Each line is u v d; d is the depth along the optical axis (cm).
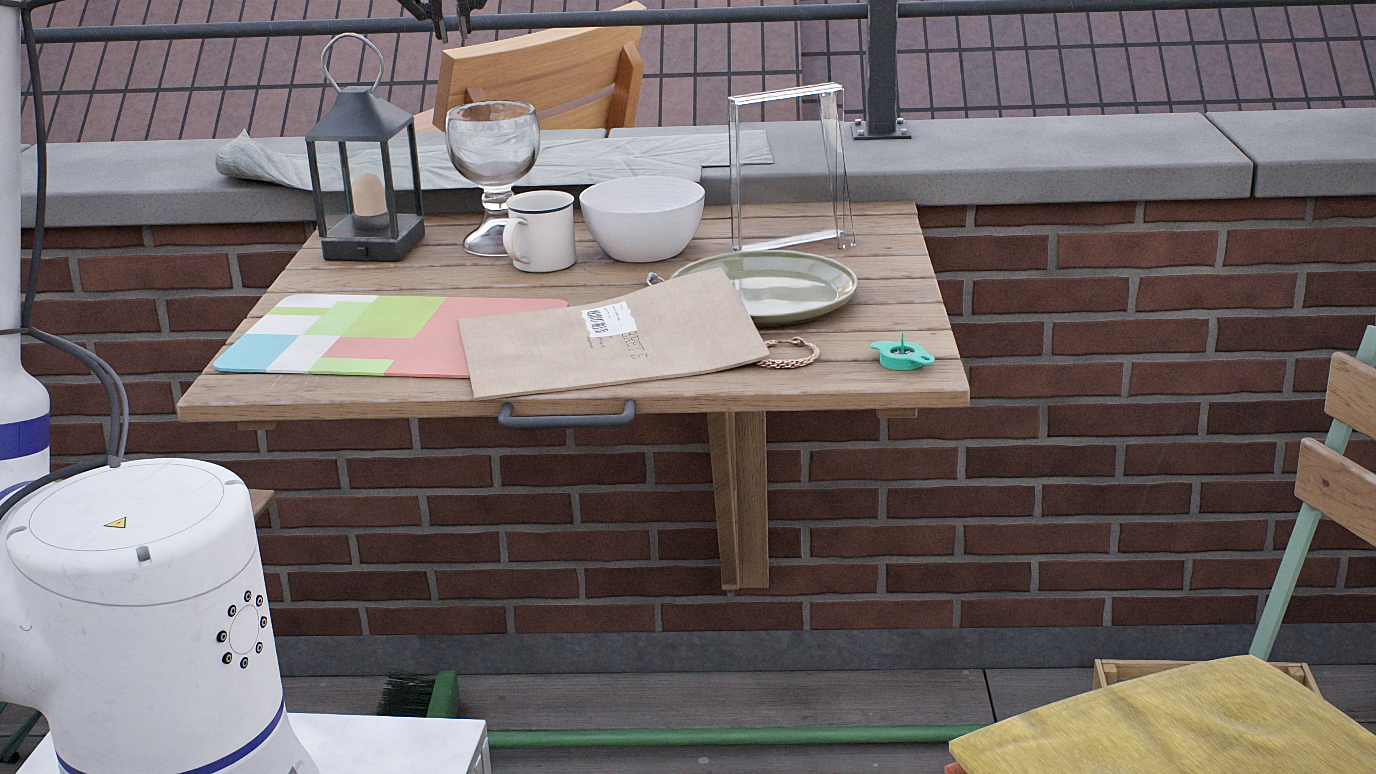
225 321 221.1
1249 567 231.3
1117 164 205.9
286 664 243.5
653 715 231.5
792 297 175.3
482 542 233.9
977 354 219.3
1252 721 135.3
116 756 106.1
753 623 238.0
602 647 240.4
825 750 222.4
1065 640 237.2
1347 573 231.2
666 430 225.6
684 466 227.8
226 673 107.2
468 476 229.6
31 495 110.3
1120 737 133.0
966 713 229.2
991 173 206.4
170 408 226.8
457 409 155.5
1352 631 234.9
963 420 223.4
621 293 180.1
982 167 206.8
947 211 211.2
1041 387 221.0
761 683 238.0
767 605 236.6
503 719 231.9
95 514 106.3
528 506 231.2
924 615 236.4
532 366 159.6
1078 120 227.0
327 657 242.8
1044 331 217.6
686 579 235.3
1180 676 141.2
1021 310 216.5
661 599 236.8
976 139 219.6
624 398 154.4
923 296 175.8
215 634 105.7
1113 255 212.9
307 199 210.9
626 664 241.5
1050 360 219.3
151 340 222.6
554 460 228.1
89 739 106.1
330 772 126.0
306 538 234.6
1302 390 219.9
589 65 343.8
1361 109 226.9
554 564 235.0
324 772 126.1
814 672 240.1
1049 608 235.2
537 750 224.8
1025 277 214.6
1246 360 218.3
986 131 223.3
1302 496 145.4
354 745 129.2
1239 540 229.6
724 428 183.1
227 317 220.8
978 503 228.6
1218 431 222.8
